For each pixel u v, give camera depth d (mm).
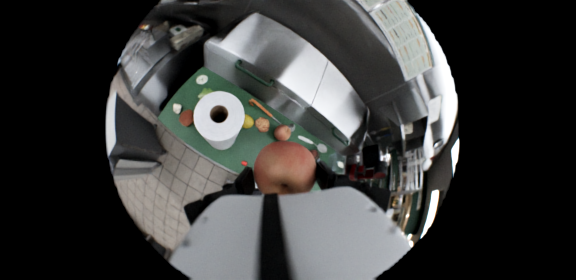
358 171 693
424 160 774
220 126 210
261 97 544
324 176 96
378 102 693
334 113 538
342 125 562
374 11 173
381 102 675
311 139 651
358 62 529
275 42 424
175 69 454
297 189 95
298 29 496
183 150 883
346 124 580
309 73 488
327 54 586
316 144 662
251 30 377
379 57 409
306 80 476
